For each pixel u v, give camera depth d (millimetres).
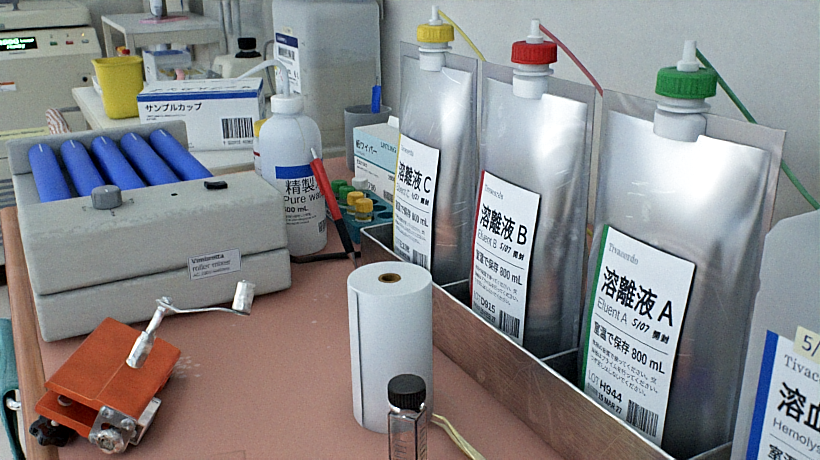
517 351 557
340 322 723
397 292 525
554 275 559
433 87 679
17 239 934
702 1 750
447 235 687
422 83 696
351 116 1146
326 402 599
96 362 568
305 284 802
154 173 882
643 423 479
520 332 589
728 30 730
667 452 473
